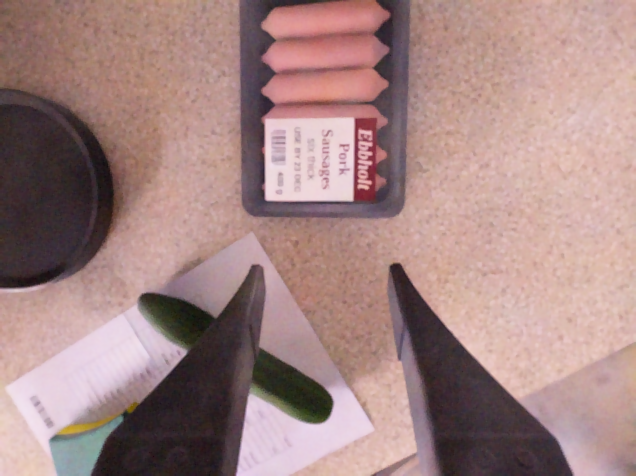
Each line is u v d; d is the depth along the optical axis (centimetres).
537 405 56.8
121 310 41.2
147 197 39.9
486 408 11.6
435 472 10.7
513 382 37.5
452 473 10.2
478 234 36.8
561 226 35.9
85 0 38.9
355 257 38.2
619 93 34.5
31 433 43.5
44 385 42.7
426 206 37.0
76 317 41.8
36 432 43.3
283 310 39.2
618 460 56.3
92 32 39.1
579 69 34.7
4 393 43.5
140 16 38.4
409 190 37.1
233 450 12.1
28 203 39.6
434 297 37.7
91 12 38.9
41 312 42.2
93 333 41.6
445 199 36.8
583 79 34.7
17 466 44.1
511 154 35.9
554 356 36.9
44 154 39.0
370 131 32.7
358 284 38.3
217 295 39.8
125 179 40.0
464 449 10.6
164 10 38.1
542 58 34.9
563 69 34.8
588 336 36.5
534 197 36.0
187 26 38.0
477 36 35.4
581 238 35.8
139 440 11.0
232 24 37.6
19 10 39.7
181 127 38.9
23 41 39.9
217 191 39.1
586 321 36.4
